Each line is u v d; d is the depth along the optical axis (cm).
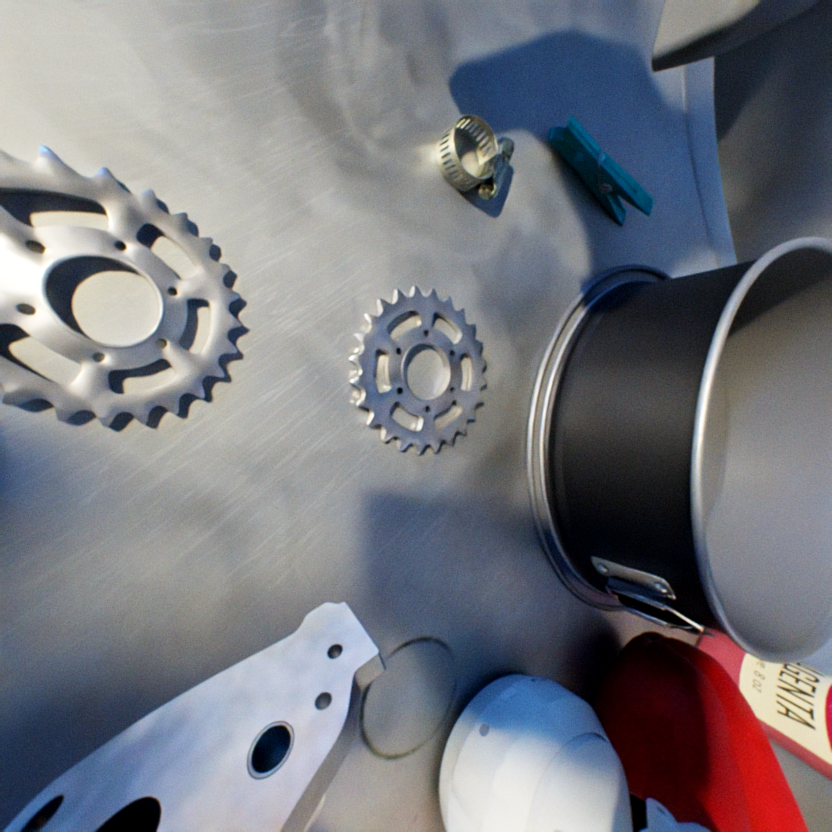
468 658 22.7
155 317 14.4
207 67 15.0
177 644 15.2
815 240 22.8
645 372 21.1
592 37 25.6
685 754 24.1
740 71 64.7
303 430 17.3
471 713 21.6
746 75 64.6
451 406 21.3
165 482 14.7
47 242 12.7
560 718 20.4
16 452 12.8
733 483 34.9
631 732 25.7
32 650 13.4
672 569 20.8
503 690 21.8
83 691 14.0
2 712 13.3
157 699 15.0
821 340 29.6
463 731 21.1
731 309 19.1
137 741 12.5
